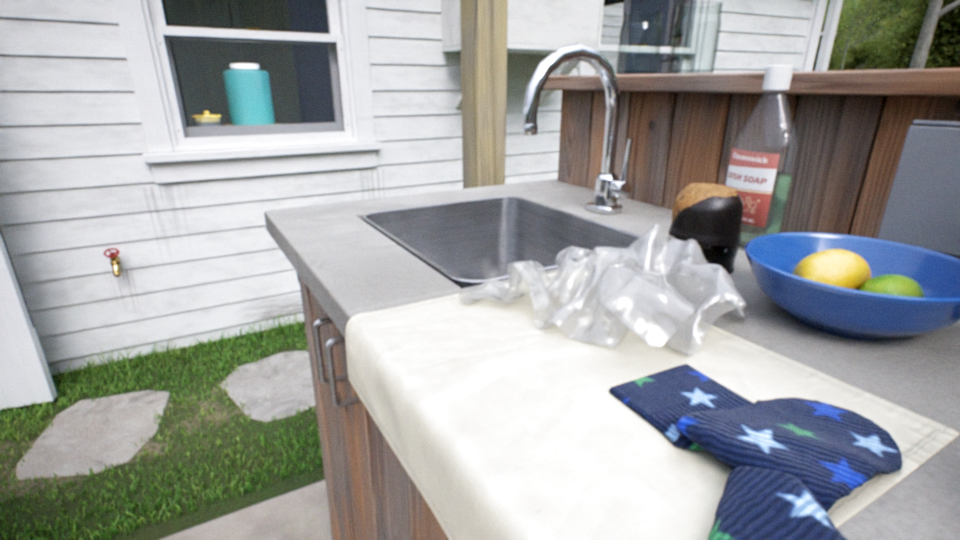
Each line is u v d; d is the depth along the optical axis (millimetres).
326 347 675
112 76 1959
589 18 2470
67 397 1998
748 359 436
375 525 783
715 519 262
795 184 749
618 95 858
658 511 282
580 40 2482
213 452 1689
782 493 262
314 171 2430
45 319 2088
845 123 682
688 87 813
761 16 3614
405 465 407
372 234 791
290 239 766
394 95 2507
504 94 1342
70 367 2187
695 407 365
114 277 2161
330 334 850
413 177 2681
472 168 1392
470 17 1268
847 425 347
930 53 20206
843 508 285
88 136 1979
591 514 280
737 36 3556
